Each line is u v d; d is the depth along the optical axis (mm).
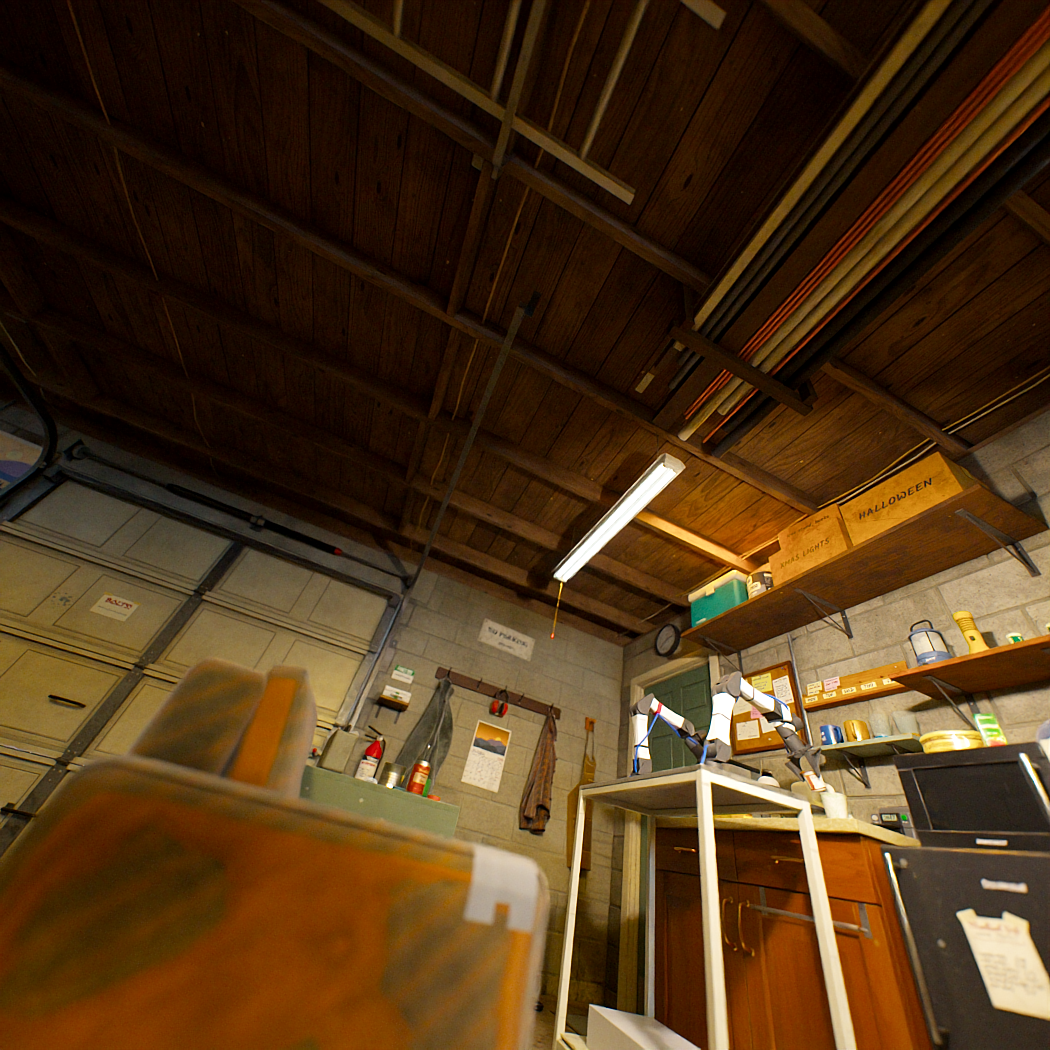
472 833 2763
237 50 1453
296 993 563
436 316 1908
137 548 2813
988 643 1562
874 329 1722
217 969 546
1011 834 1033
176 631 2637
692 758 2762
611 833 3108
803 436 2152
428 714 2895
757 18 1189
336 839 663
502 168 1455
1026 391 1788
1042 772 1026
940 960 955
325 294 2070
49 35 1521
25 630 2357
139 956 525
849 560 1849
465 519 3248
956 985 919
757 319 1444
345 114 1528
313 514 3538
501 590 3894
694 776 1251
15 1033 466
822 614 2192
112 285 2268
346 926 615
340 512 3513
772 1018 1250
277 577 3075
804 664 2218
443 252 1818
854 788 1780
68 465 2926
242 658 2729
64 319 2467
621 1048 1237
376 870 659
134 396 2912
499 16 1279
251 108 1568
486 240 1751
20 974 486
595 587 3627
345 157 1626
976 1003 884
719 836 1642
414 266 1887
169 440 3003
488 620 3603
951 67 965
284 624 2902
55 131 1757
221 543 3042
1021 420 1747
